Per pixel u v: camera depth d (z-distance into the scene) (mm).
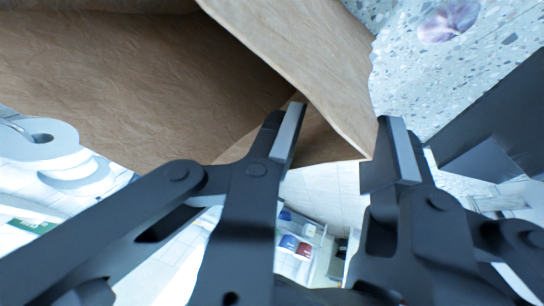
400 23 260
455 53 266
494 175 284
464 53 263
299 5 88
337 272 3142
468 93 300
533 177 177
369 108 71
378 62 307
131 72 187
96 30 187
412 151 56
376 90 343
